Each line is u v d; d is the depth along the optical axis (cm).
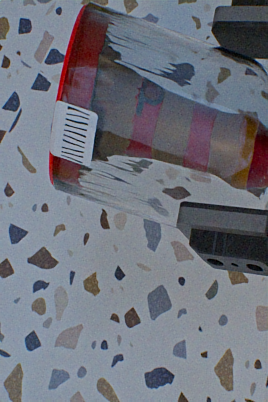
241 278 51.5
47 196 52.5
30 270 51.6
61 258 51.7
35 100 53.7
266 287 51.4
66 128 40.3
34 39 54.5
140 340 50.8
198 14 54.8
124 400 50.1
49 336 50.8
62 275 51.5
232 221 38.5
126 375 50.4
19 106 53.6
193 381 50.3
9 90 53.8
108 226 52.1
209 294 51.3
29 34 54.5
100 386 50.3
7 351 50.6
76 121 40.2
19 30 54.6
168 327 50.9
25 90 53.8
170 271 51.6
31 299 51.2
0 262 51.7
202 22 54.7
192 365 50.5
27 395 50.1
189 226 39.6
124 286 51.4
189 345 50.7
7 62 54.2
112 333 50.9
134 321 51.0
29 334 50.8
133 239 52.0
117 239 52.0
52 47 54.4
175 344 50.7
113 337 50.8
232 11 41.0
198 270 51.6
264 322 51.0
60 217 52.2
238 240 38.7
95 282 51.4
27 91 53.8
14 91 53.8
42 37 54.5
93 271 51.6
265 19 40.2
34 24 54.7
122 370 50.4
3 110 53.5
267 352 50.7
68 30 54.6
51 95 53.7
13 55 54.2
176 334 50.8
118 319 51.0
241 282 51.5
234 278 51.5
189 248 51.9
